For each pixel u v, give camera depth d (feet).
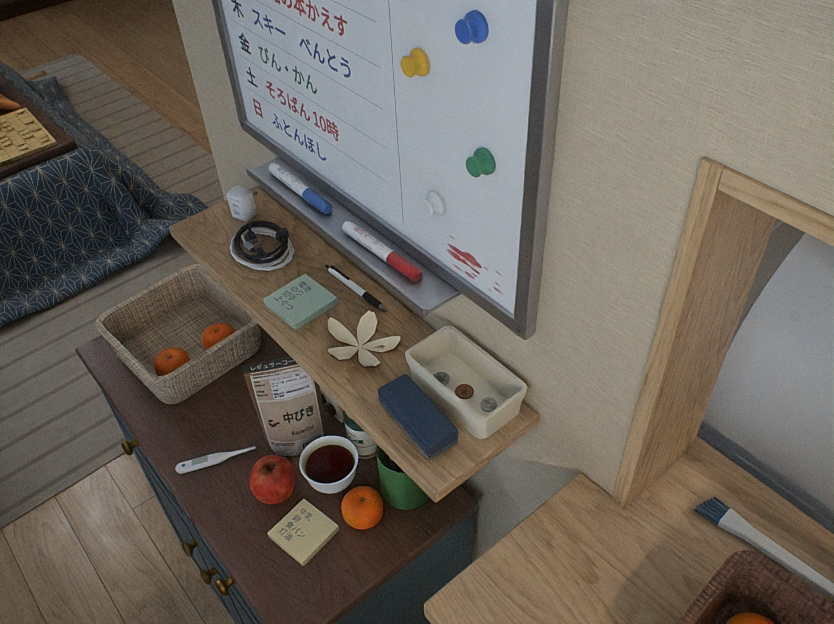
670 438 2.699
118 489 6.859
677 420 2.634
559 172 2.217
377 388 3.096
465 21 2.078
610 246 2.197
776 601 2.382
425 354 3.116
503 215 2.467
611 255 2.212
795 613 2.349
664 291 2.112
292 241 3.819
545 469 3.160
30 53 13.670
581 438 2.822
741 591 2.462
